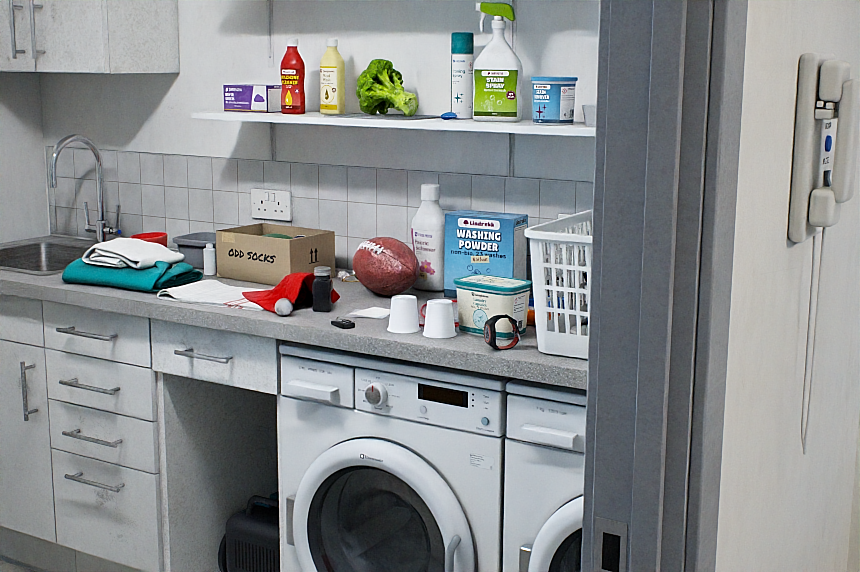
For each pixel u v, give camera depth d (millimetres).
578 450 2397
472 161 3083
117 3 3321
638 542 1213
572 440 2370
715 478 1223
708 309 1150
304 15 3287
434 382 2556
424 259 3061
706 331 1155
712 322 1156
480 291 2564
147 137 3678
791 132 1388
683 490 1190
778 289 1415
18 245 3750
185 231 3649
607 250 1190
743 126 1224
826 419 1729
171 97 3598
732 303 1259
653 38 1115
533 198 2998
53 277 3235
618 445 1220
